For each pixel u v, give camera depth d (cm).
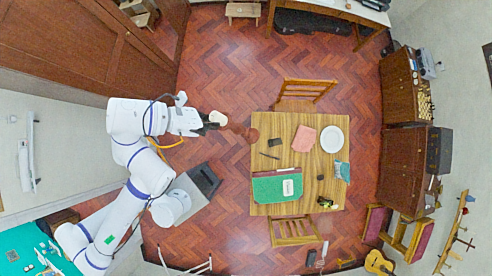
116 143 39.6
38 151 57.0
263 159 113.2
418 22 121.0
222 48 189.5
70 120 89.3
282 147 113.4
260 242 185.1
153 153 46.4
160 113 42.4
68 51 44.6
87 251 34.1
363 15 115.5
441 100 111.2
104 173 132.5
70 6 35.2
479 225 41.2
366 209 185.5
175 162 187.1
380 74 187.5
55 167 72.7
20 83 27.8
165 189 46.0
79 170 99.1
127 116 36.1
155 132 43.3
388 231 175.8
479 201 50.0
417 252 96.4
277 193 110.0
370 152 187.0
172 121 45.9
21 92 37.7
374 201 185.7
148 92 128.0
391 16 152.1
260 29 190.0
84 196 100.4
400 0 117.1
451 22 70.4
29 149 45.5
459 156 85.5
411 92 129.7
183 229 185.5
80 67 55.2
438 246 83.3
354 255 184.1
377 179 186.3
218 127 59.0
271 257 184.7
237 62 189.2
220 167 187.0
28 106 46.6
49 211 58.8
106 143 137.1
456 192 82.2
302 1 115.7
